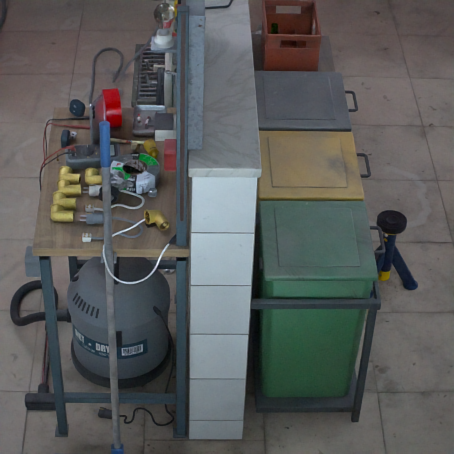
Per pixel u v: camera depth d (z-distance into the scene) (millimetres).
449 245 4714
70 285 3959
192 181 3209
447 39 5940
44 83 5525
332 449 3904
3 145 5145
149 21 5981
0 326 4299
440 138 5273
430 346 4281
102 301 3824
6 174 4988
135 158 3617
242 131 3305
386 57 5782
